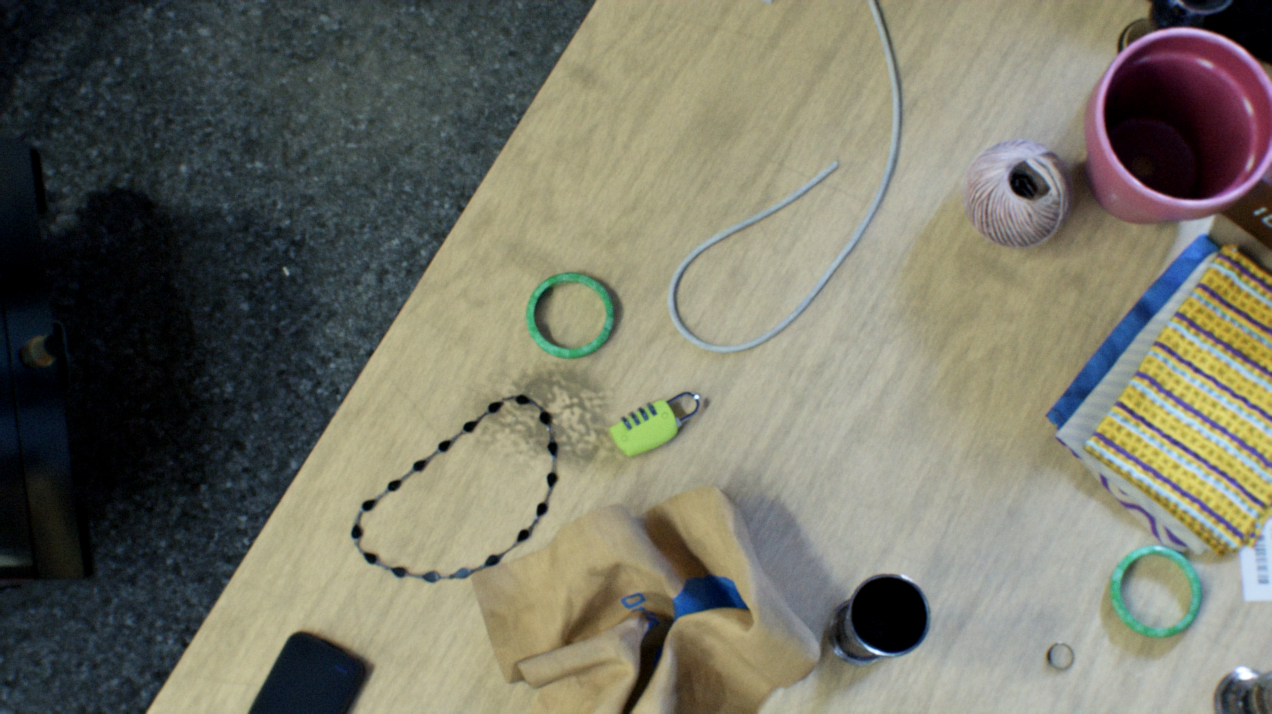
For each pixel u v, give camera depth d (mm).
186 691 1359
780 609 1303
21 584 1924
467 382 1417
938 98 1476
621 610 1372
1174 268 1434
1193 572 1376
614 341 1426
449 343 1424
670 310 1427
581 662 1298
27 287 2024
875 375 1421
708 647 1343
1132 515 1397
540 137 1465
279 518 1391
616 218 1449
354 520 1389
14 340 1986
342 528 1389
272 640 1369
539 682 1300
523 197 1453
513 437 1407
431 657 1367
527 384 1417
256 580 1379
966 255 1445
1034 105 1475
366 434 1406
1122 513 1397
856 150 1465
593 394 1415
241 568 1381
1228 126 1402
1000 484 1402
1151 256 1446
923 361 1424
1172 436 1394
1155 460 1390
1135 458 1390
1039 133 1469
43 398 1997
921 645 1372
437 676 1364
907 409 1415
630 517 1349
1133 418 1396
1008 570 1386
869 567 1386
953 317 1433
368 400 1413
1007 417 1414
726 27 1488
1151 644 1374
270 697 1344
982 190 1396
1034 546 1391
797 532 1392
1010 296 1437
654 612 1360
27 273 2030
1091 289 1439
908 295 1437
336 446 1404
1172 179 1450
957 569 1386
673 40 1485
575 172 1458
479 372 1419
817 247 1445
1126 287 1440
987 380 1421
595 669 1326
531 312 1418
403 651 1368
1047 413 1405
